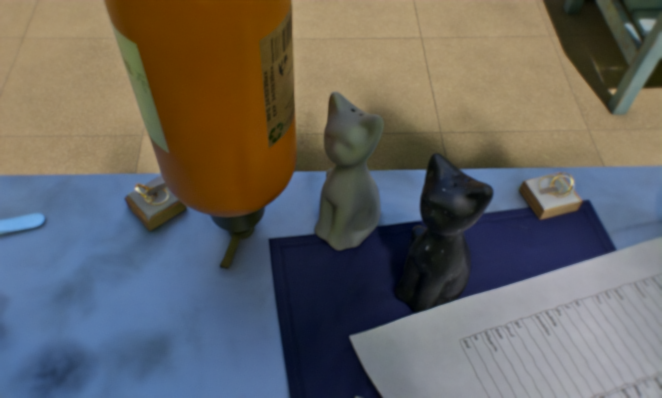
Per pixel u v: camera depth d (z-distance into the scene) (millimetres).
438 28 1895
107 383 349
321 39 1849
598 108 1694
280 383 351
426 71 1772
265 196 330
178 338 367
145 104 278
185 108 265
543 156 1582
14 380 349
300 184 441
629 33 1608
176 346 364
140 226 415
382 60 1798
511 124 1649
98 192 432
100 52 1784
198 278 392
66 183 436
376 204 394
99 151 1554
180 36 233
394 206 431
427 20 1918
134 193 416
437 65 1790
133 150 1559
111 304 379
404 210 429
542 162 1569
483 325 374
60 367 355
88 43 1807
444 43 1851
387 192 439
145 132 1597
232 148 288
